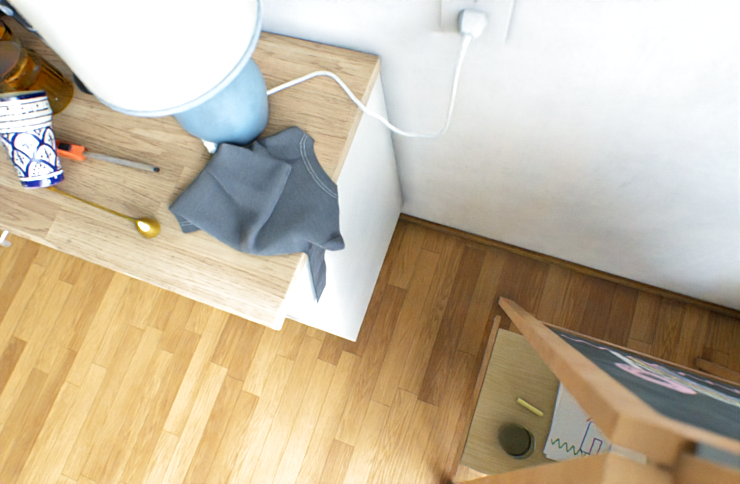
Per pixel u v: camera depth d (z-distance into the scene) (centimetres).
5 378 157.3
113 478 144.2
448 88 77.4
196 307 155.0
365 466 135.8
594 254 126.8
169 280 69.4
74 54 44.9
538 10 56.0
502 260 145.9
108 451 146.6
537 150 86.3
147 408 148.5
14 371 157.6
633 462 29.0
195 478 141.1
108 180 75.3
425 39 67.8
